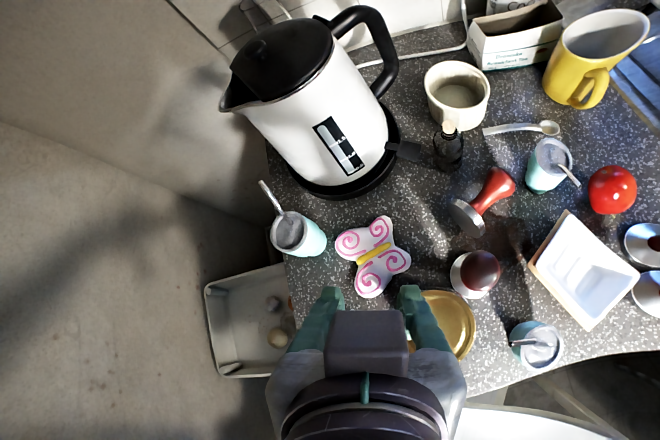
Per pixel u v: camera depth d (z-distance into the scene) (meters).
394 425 0.078
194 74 0.471
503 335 0.320
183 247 0.843
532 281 0.321
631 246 0.268
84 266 0.494
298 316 0.421
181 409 0.604
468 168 0.382
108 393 0.449
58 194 0.468
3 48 0.319
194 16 0.343
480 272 0.271
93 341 0.460
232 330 0.858
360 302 0.395
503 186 0.324
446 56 0.429
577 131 0.328
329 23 0.245
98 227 0.556
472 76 0.363
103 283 0.532
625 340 0.260
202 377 0.726
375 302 0.388
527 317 0.314
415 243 0.387
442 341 0.158
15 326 0.360
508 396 0.974
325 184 0.408
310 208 0.451
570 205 0.318
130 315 0.579
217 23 0.371
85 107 0.431
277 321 0.814
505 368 0.308
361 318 0.125
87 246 0.514
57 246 0.444
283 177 0.480
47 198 0.445
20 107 0.394
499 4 0.342
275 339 0.750
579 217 0.310
